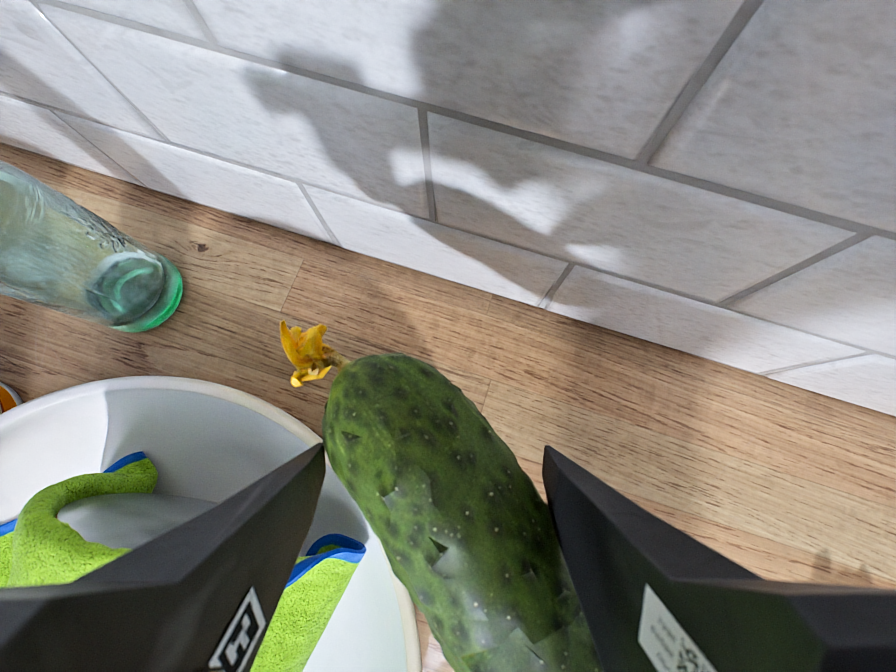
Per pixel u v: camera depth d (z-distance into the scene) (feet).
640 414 0.872
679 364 0.900
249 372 0.885
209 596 0.227
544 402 0.876
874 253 0.441
